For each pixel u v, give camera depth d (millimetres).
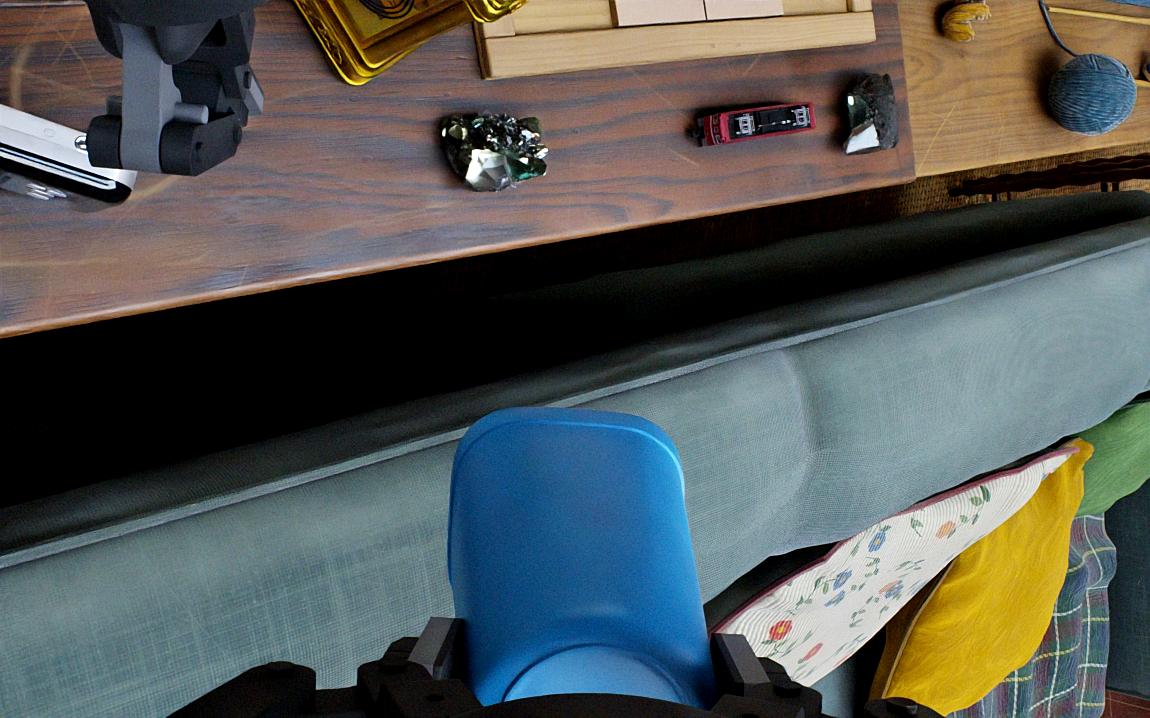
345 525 525
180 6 166
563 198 609
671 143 656
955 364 804
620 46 617
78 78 455
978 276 886
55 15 448
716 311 1155
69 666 447
